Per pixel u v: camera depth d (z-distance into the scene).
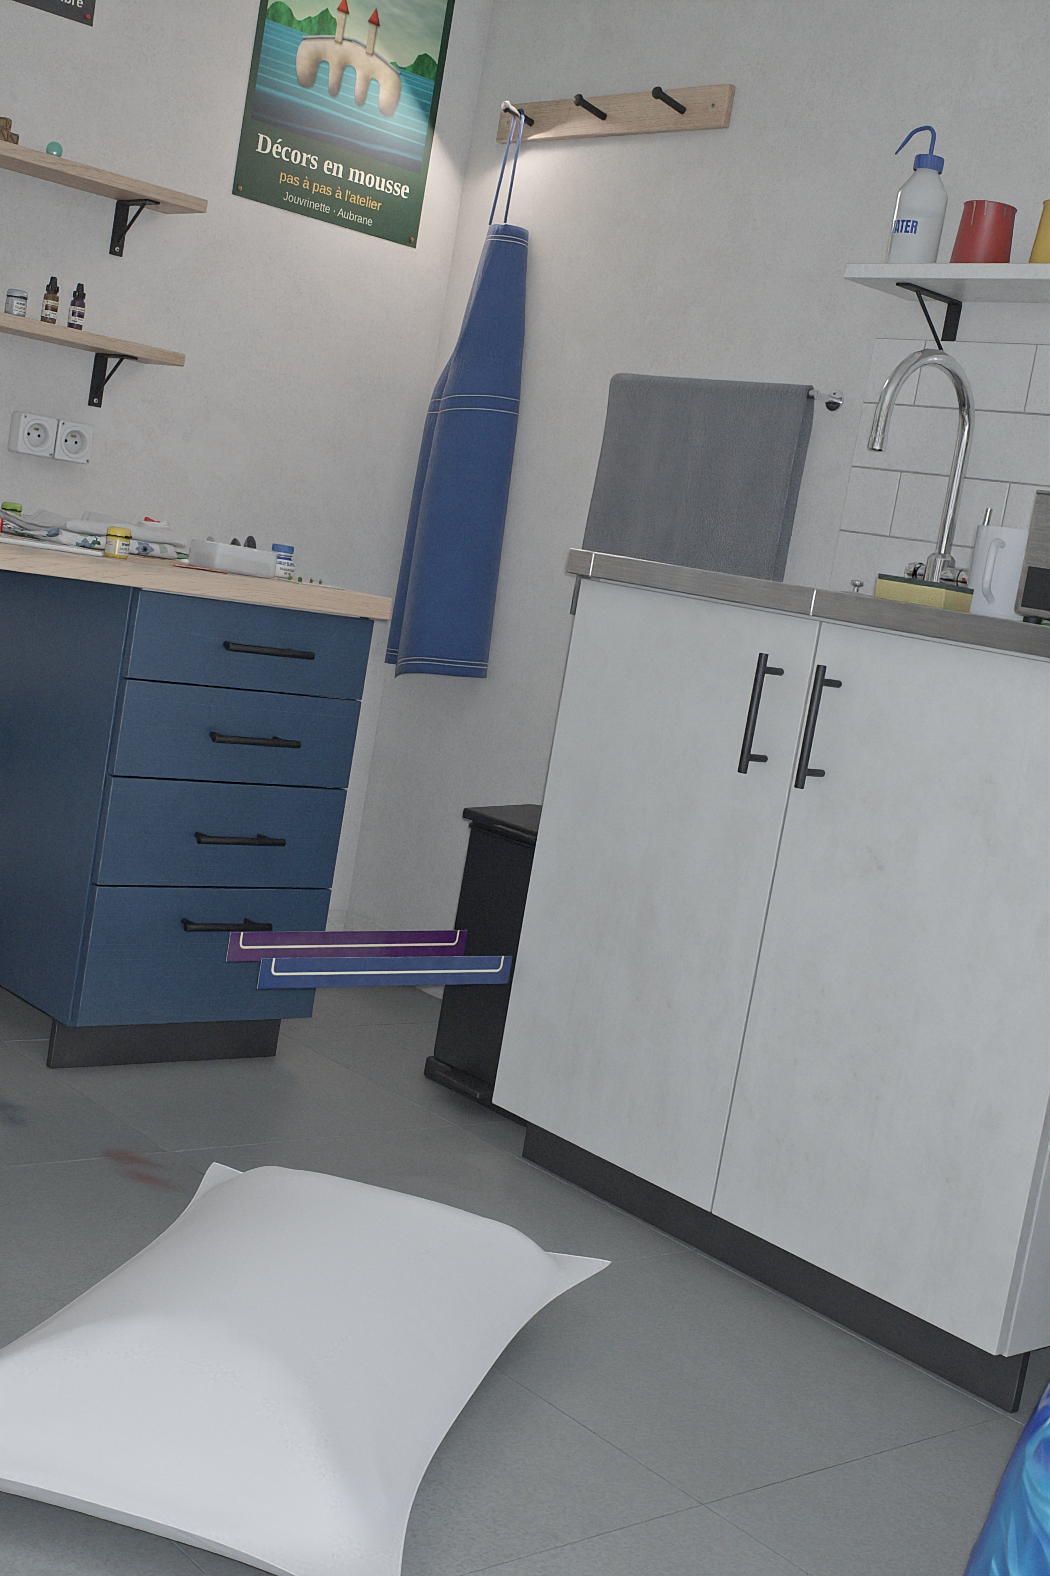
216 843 2.838
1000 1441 2.116
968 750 2.197
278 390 3.606
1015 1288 2.132
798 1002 2.364
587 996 2.640
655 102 3.372
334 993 3.613
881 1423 2.109
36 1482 1.545
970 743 2.195
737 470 3.117
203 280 3.460
